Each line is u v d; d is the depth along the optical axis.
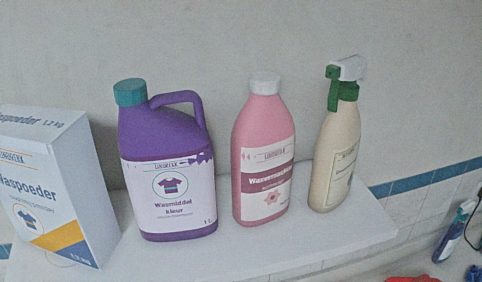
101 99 0.502
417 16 0.552
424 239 0.956
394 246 0.941
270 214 0.516
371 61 0.582
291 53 0.539
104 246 0.448
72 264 0.447
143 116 0.394
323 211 0.535
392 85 0.622
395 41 0.571
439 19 0.566
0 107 0.408
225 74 0.533
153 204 0.448
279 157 0.465
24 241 0.475
